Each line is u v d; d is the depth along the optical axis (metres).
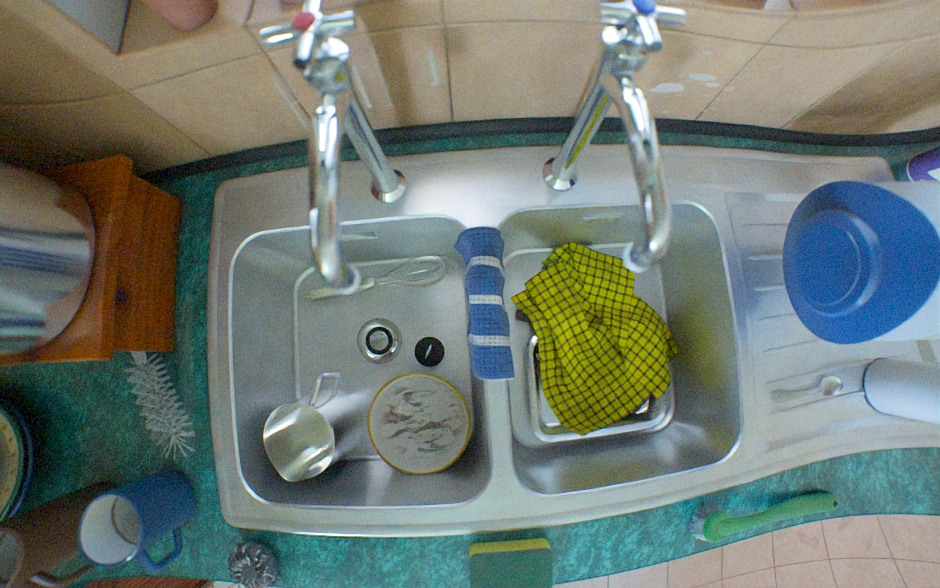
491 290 0.432
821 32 0.278
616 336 0.545
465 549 0.393
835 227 0.306
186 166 0.457
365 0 0.257
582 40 0.320
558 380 0.572
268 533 0.394
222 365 0.426
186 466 0.407
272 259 0.521
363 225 0.463
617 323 0.555
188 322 0.437
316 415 0.568
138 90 0.296
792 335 0.431
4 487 0.376
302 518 0.396
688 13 0.271
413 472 0.497
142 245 0.383
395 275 0.607
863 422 0.405
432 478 0.480
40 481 0.401
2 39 0.236
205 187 0.466
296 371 0.582
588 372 0.571
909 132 0.462
